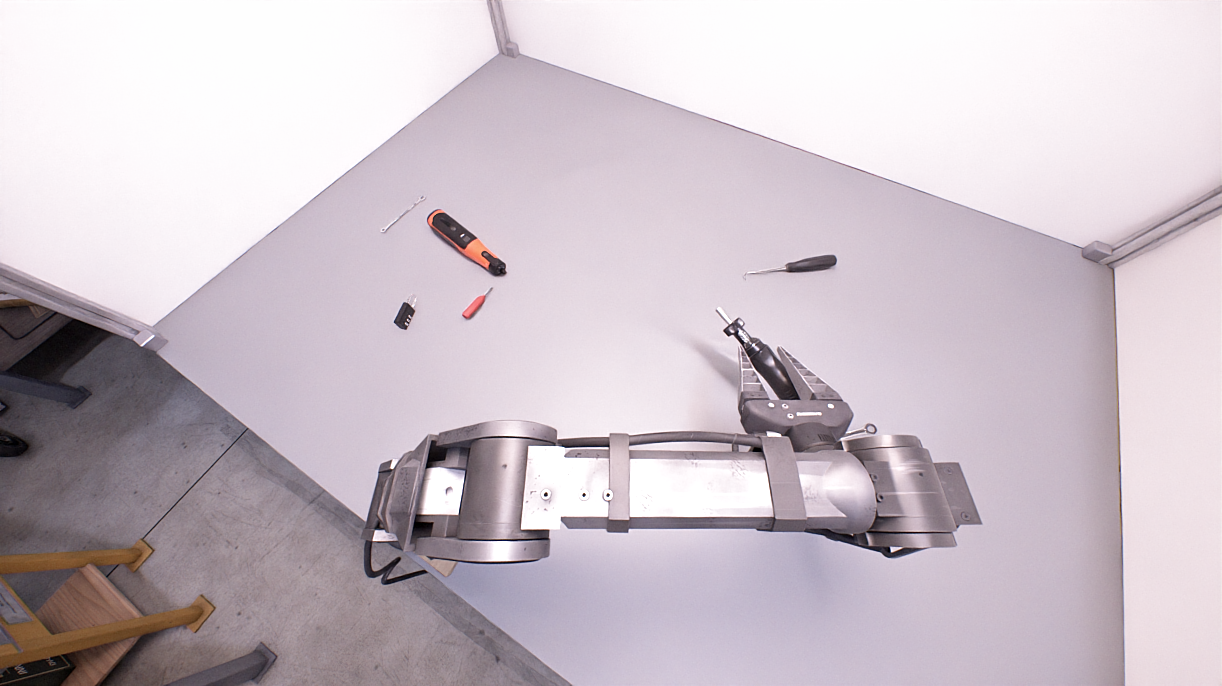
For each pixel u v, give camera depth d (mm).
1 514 1211
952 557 536
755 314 718
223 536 1182
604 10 907
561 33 1010
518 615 508
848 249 788
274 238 809
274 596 1110
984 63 651
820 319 712
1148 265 699
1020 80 644
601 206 846
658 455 249
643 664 484
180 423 1346
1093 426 618
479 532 219
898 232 808
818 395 432
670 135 955
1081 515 558
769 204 846
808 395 447
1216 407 515
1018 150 718
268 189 778
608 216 832
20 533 1186
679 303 730
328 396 649
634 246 794
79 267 598
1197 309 591
